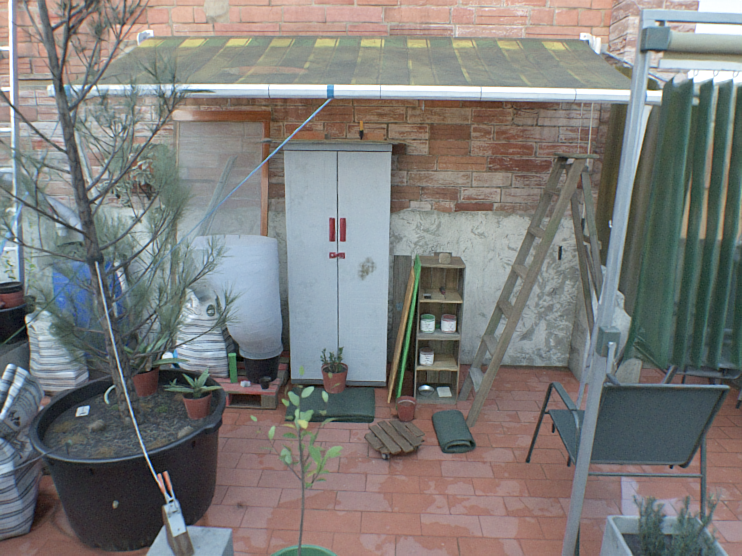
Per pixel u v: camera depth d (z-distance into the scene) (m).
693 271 1.667
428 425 3.227
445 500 2.549
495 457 2.904
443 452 2.932
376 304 3.505
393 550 2.227
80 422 2.349
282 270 3.972
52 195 3.892
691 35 1.456
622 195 1.596
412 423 3.083
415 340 3.487
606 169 3.371
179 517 1.704
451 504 2.520
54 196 3.890
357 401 3.373
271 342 3.327
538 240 3.828
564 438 2.374
